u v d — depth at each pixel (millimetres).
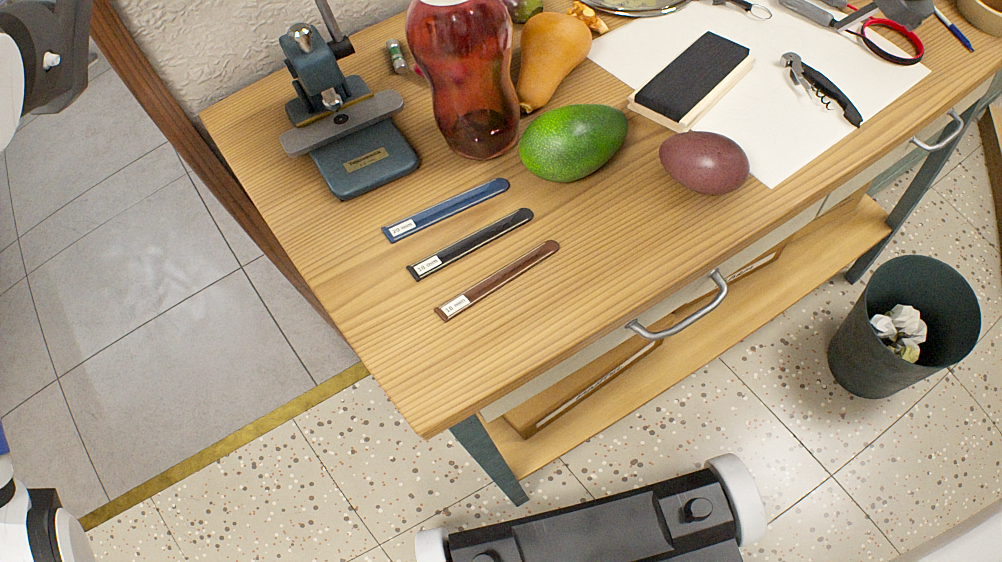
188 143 747
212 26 647
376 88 702
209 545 1332
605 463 1358
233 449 1439
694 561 1089
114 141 1964
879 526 1215
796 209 595
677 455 1350
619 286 563
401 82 703
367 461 1405
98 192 1863
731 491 1118
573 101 667
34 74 296
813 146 615
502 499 1341
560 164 572
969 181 1598
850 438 1320
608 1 739
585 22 691
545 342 546
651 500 1132
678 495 1112
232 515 1364
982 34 689
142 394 1525
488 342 550
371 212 623
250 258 1684
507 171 631
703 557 1090
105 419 1499
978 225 1530
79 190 1880
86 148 1969
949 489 1224
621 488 1329
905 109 630
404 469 1390
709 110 646
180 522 1361
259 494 1385
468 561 1090
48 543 243
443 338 555
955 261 1490
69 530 262
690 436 1367
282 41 573
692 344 1182
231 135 692
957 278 1162
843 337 1290
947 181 1604
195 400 1506
